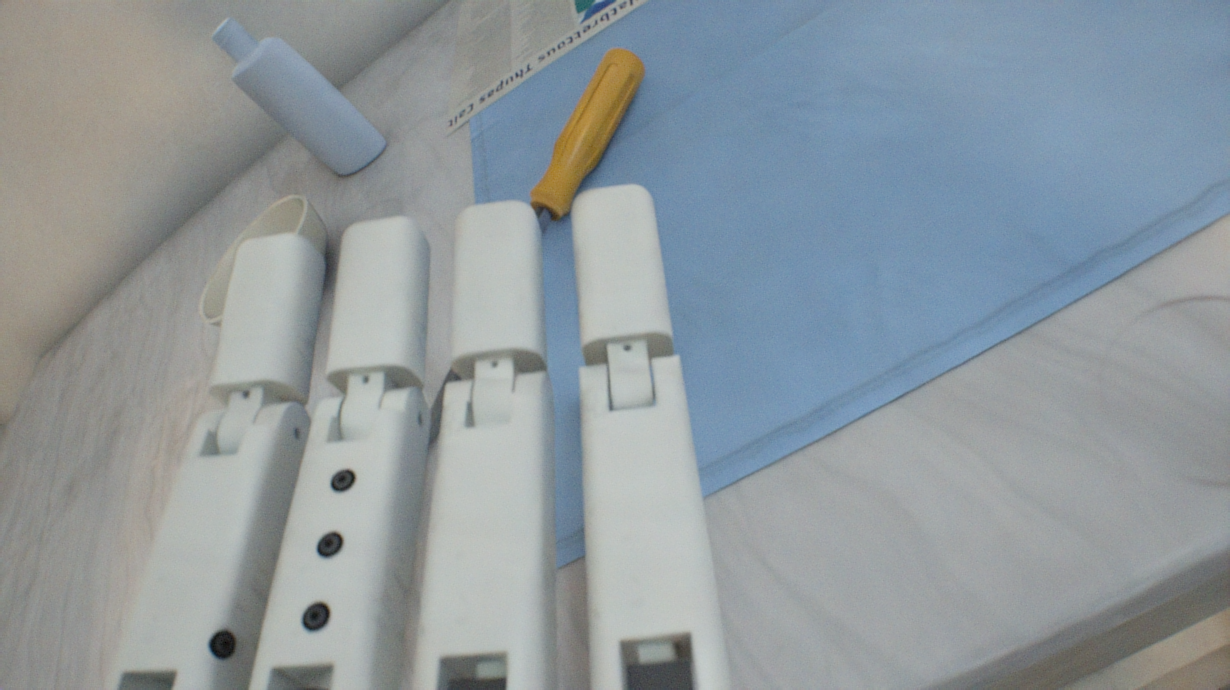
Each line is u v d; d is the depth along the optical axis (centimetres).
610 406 9.4
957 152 18.9
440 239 32.6
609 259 10.3
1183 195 14.6
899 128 20.6
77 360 60.6
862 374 16.8
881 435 15.8
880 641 13.4
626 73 27.9
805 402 17.2
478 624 7.3
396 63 53.7
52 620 34.3
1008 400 14.6
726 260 21.4
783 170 22.3
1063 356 14.4
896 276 17.8
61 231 62.0
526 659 7.0
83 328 66.3
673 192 24.7
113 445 42.7
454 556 7.9
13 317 67.3
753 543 16.0
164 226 64.6
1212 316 13.1
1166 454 12.3
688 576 7.4
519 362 10.2
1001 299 15.9
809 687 13.6
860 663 13.3
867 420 16.2
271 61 37.6
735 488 17.1
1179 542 11.4
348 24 55.6
